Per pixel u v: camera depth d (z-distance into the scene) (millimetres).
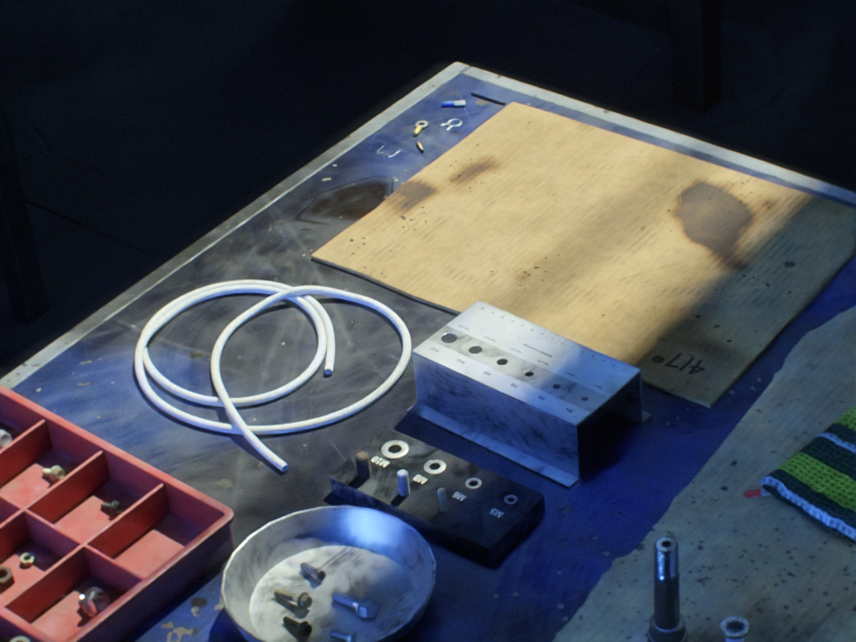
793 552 1487
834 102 3391
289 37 3710
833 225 1825
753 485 1548
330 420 1663
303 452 1641
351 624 1463
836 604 1441
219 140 3444
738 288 1761
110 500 1606
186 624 1495
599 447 1617
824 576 1464
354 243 1860
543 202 1889
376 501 1567
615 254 1815
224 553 1544
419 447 1609
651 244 1823
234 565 1492
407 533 1506
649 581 1476
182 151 3426
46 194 3356
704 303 1748
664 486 1574
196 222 3252
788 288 1755
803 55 3521
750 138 3321
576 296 1770
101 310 1816
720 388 1656
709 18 3304
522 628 1466
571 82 3504
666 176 1908
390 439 1619
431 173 1942
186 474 1630
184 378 1729
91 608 1494
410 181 1934
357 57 3630
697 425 1628
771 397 1629
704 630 1432
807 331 1713
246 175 3350
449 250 1840
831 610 1437
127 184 3359
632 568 1488
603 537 1535
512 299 1774
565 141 1969
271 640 1457
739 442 1589
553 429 1578
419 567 1494
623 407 1637
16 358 3004
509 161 1948
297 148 3403
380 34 3691
